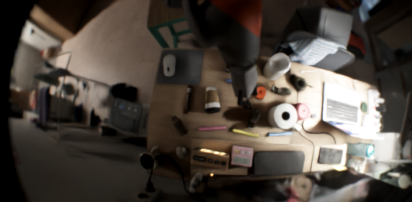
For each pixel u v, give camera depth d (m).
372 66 1.732
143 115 0.830
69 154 0.385
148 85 1.284
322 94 0.714
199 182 0.433
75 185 0.224
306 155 0.564
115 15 1.256
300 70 0.706
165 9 0.635
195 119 0.621
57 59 0.999
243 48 0.299
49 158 0.210
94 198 0.237
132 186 0.421
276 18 1.533
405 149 0.593
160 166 0.581
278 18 1.537
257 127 0.653
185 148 0.605
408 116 0.309
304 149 0.565
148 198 0.336
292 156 0.543
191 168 0.502
